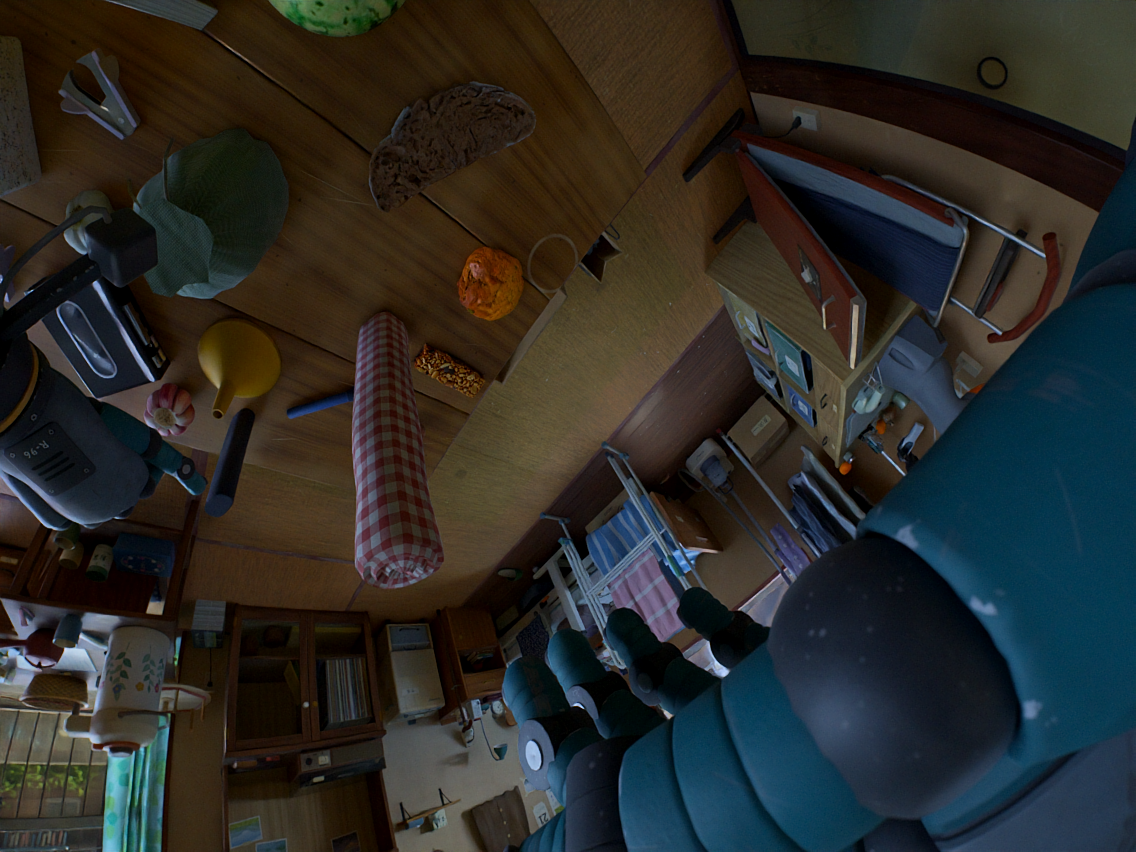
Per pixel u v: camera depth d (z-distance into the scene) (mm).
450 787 1848
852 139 818
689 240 1347
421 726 2012
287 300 305
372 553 190
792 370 1456
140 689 590
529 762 65
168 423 269
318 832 1199
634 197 1127
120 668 573
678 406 2087
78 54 103
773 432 2226
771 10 691
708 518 2787
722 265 1432
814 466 2032
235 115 193
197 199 167
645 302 1462
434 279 374
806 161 842
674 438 2308
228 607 1381
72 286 87
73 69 106
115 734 486
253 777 1175
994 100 412
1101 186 308
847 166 749
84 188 151
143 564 802
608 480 2250
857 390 1080
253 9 156
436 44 234
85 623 558
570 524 2393
